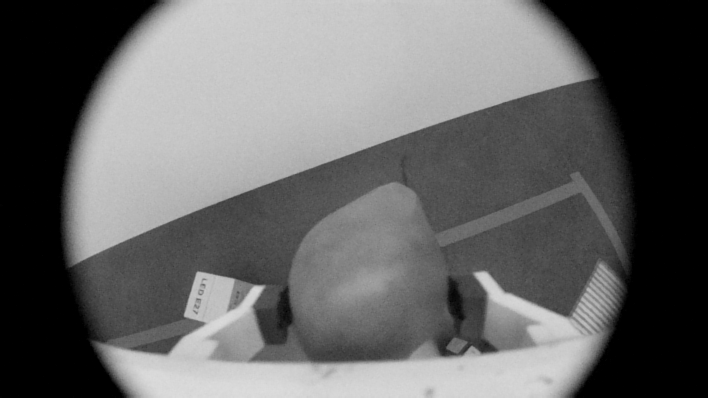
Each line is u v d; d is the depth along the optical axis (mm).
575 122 503
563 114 514
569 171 460
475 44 378
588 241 404
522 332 70
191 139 367
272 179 524
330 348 77
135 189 408
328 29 295
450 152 508
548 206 439
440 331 384
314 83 359
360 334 73
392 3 287
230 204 522
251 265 464
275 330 91
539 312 68
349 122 453
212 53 272
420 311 76
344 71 357
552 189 450
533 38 392
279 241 476
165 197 456
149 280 477
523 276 399
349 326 74
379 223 85
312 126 432
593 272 381
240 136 398
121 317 452
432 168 498
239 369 53
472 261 420
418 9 303
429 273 79
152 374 50
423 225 92
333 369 52
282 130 418
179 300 453
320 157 513
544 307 375
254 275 456
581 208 428
